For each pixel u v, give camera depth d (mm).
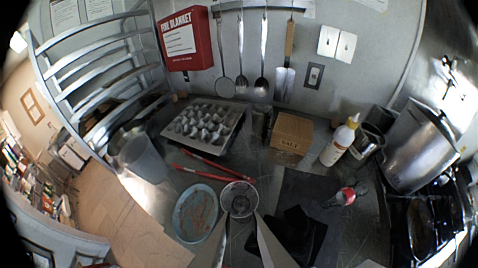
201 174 327
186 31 398
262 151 401
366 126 310
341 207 235
